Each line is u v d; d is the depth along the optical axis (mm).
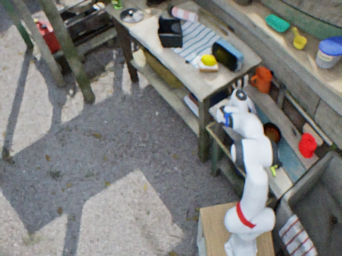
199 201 2506
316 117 1556
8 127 3383
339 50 1106
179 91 2576
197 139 2681
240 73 1837
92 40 3309
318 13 1191
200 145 2435
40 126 3257
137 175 2760
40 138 3208
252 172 1235
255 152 1210
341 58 1173
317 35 1245
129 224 2643
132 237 2599
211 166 2479
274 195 1621
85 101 3190
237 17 1786
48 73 3472
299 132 1635
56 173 3020
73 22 3191
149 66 2756
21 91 3501
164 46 2065
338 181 1547
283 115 1713
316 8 1187
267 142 1201
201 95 1890
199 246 2267
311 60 1223
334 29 1171
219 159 2328
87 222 2767
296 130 1647
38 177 3066
